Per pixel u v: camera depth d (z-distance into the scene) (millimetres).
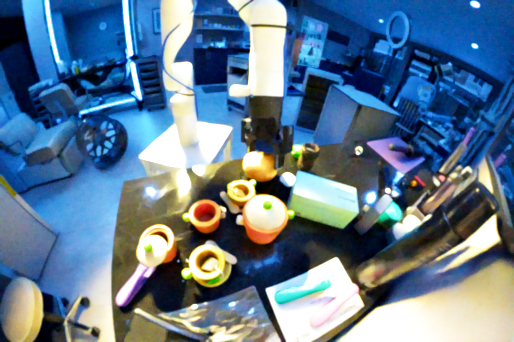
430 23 1588
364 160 533
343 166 488
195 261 214
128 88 2130
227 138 781
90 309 514
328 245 293
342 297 203
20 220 414
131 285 179
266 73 287
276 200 267
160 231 235
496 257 60
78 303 466
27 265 388
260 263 259
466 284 78
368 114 925
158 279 210
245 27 3338
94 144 1280
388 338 105
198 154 636
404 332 96
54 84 1279
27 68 1162
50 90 978
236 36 3442
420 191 448
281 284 235
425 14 1409
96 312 518
